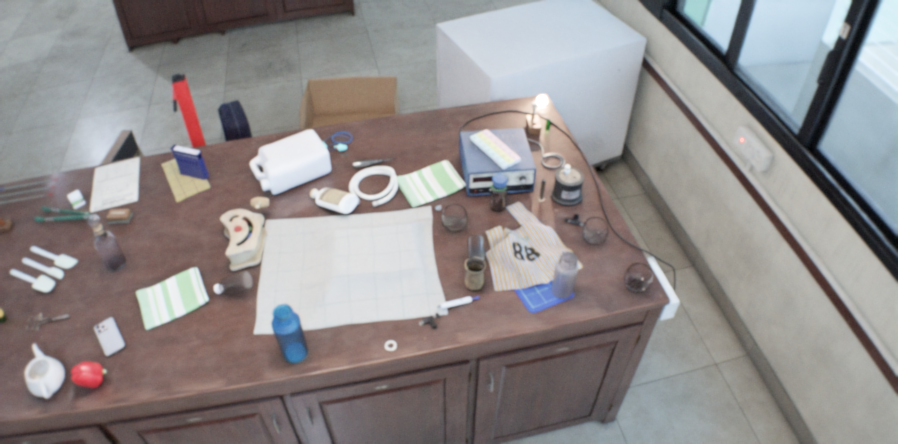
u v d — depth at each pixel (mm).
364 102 4252
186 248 2236
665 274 3281
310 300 2064
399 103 4425
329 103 4249
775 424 2630
